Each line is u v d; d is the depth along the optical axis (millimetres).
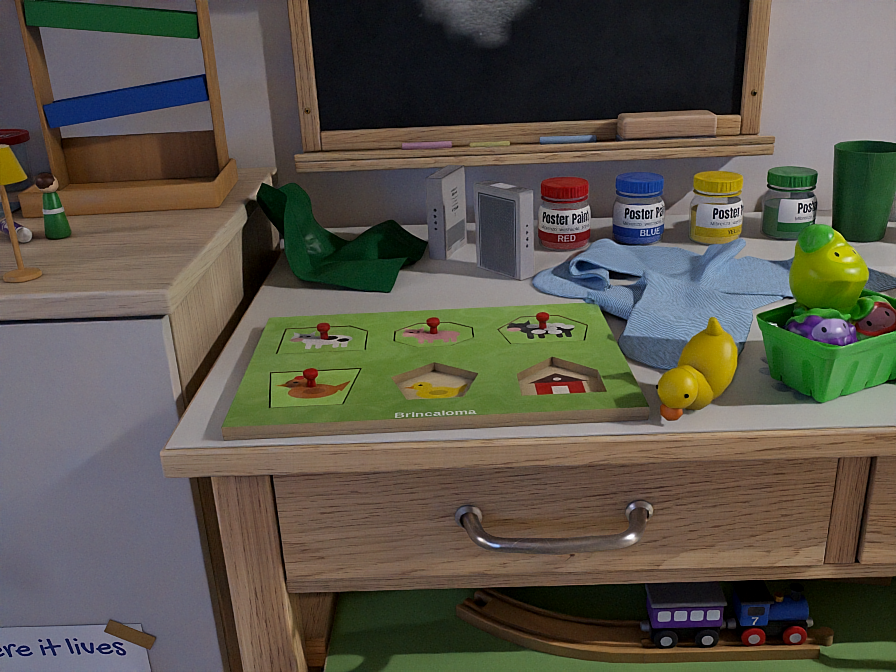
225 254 887
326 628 793
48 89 974
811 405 643
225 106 1099
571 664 749
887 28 1058
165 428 740
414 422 628
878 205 967
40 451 750
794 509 671
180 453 623
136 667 837
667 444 616
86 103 956
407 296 888
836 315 640
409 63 1068
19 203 969
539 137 1093
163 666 838
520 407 635
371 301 879
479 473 661
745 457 620
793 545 684
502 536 683
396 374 694
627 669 741
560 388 676
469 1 1040
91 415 736
